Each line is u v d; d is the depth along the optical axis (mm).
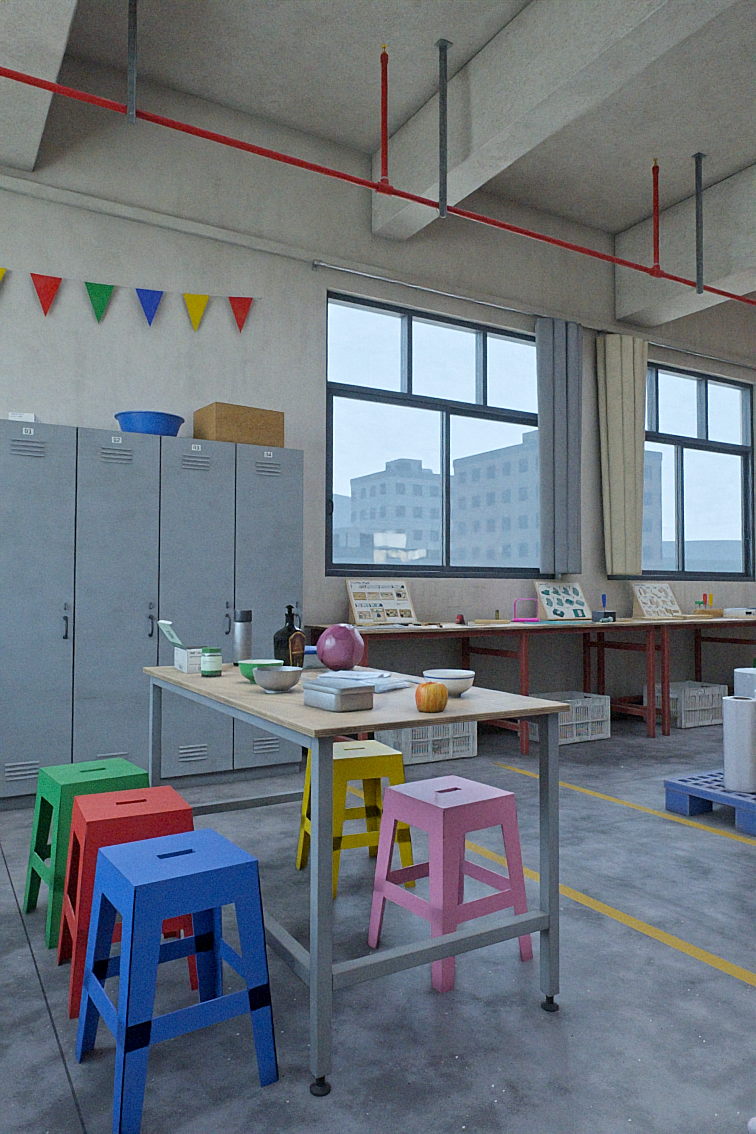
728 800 3305
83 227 4179
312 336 4859
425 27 3953
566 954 2161
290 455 4265
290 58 4187
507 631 4706
